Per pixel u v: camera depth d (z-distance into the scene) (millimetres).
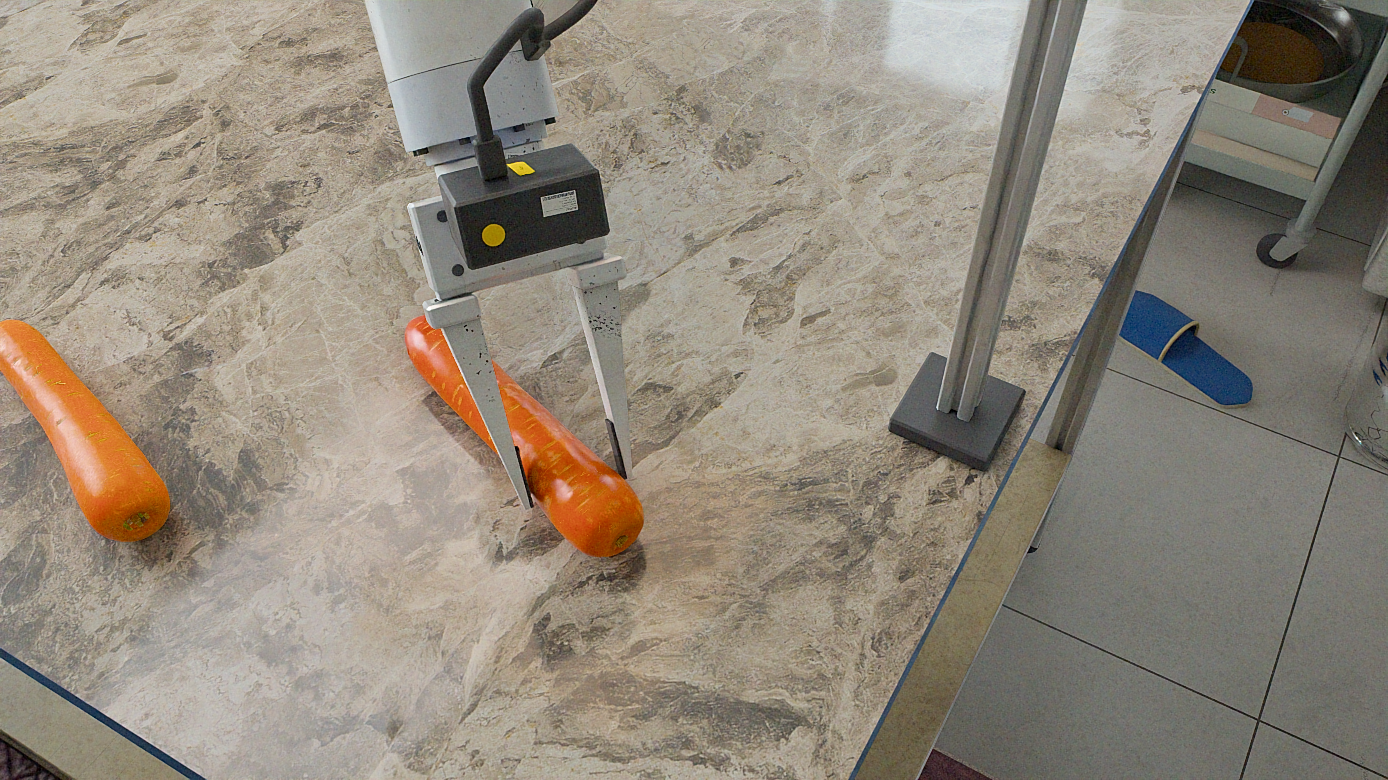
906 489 725
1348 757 1552
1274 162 1968
